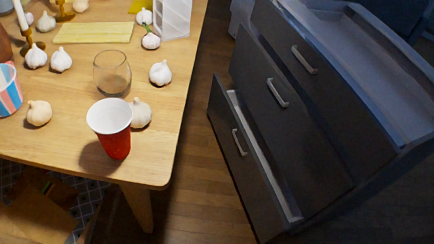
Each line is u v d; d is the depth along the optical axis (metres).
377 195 1.358
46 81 0.564
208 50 2.014
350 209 1.275
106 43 0.697
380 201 1.333
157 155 0.488
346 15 1.116
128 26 0.755
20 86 0.489
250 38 0.976
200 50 1.997
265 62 0.901
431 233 1.217
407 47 0.908
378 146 0.544
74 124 0.500
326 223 1.204
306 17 0.855
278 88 0.849
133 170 0.458
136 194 0.661
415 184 1.455
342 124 0.651
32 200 0.625
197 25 0.835
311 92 0.756
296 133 0.789
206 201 1.196
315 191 0.731
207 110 1.432
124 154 0.460
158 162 0.478
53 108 0.516
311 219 0.958
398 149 0.501
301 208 0.814
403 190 1.408
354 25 1.069
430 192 1.427
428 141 0.564
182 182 1.241
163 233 1.061
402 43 0.922
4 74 0.483
